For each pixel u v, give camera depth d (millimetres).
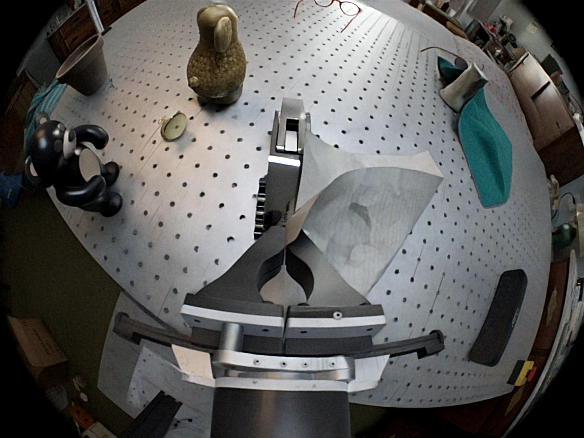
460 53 687
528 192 317
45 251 691
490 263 245
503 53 873
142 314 372
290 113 206
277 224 188
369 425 714
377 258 189
